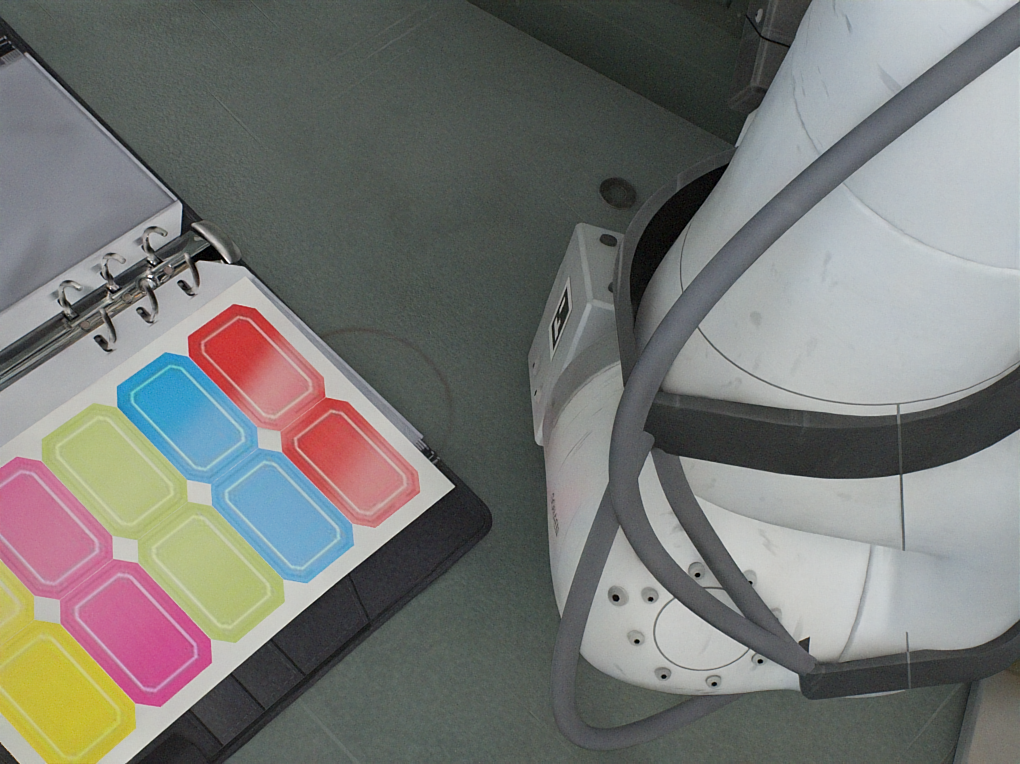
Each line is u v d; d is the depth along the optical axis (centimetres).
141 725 57.5
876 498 43.0
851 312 37.8
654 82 77.6
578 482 52.0
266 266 68.5
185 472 62.1
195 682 58.6
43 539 59.5
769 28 51.6
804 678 50.6
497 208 72.9
